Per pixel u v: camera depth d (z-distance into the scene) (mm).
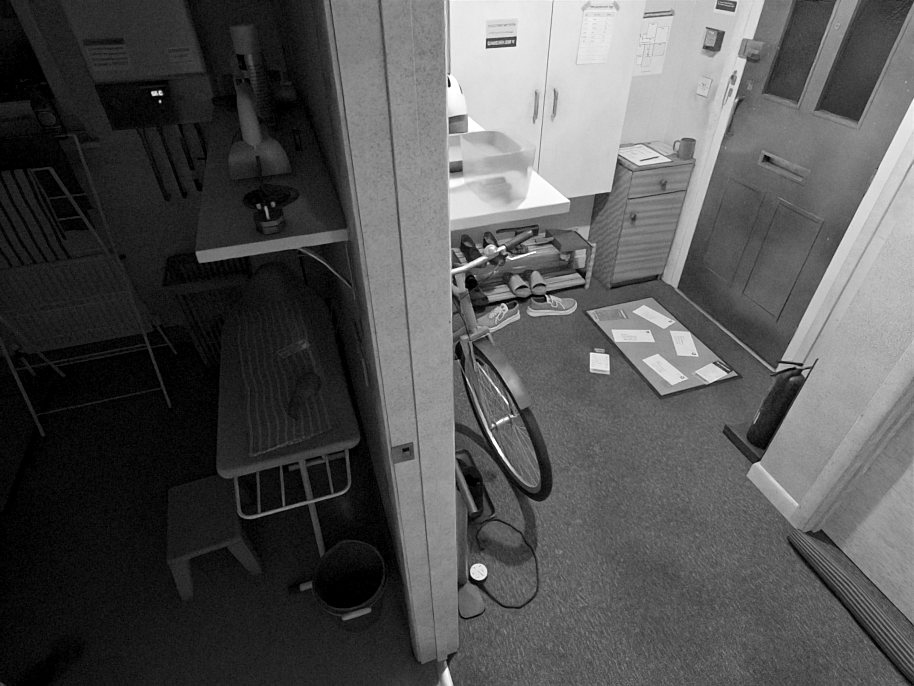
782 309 2608
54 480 2235
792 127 2360
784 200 2471
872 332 1599
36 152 2081
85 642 1729
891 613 1777
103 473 2261
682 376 2690
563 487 2184
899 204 2001
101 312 2661
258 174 1007
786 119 2380
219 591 1857
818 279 2392
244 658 1687
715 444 2354
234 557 1956
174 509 1864
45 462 2311
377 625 1762
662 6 2681
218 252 815
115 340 2841
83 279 2536
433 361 894
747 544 1977
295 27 1153
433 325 847
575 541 1994
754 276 2735
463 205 923
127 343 2873
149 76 1948
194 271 2717
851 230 2197
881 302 1555
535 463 2281
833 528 1962
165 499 2156
